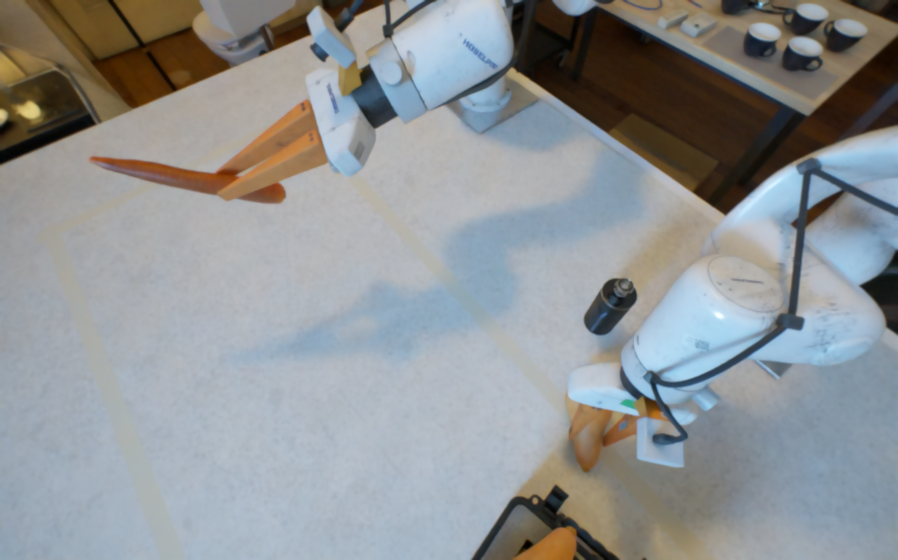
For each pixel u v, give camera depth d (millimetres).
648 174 815
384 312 667
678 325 307
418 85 372
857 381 607
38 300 683
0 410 595
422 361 626
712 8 1368
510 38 369
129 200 788
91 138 873
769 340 261
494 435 573
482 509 529
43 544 513
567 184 800
